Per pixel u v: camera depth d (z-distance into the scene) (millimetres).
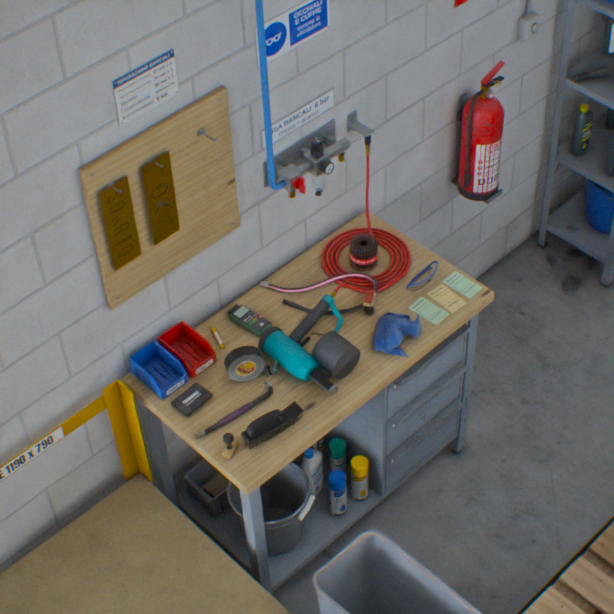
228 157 3531
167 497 4155
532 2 4346
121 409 3715
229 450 3480
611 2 4296
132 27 3010
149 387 3680
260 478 3434
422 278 3975
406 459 4211
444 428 4311
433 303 3891
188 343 3801
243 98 3472
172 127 3288
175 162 3374
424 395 4007
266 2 3322
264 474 3439
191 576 3658
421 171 4404
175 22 3111
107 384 3717
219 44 3277
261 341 3710
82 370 3592
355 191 4157
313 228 4090
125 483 3922
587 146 4914
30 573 3682
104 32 2951
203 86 3322
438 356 3884
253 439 3463
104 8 2907
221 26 3244
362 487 4149
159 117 3261
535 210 5282
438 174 4504
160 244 3516
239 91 3443
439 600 3504
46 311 3340
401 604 3716
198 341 3770
